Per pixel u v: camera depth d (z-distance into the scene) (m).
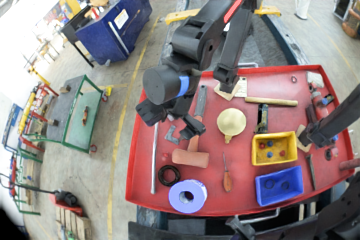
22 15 3.850
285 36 0.708
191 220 0.686
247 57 0.858
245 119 0.444
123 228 0.825
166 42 0.850
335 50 1.684
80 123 1.556
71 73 2.799
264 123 0.426
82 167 1.333
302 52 0.613
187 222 0.678
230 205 0.316
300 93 0.487
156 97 0.220
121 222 0.877
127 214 0.953
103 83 2.226
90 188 1.142
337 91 1.280
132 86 2.030
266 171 0.358
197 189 0.311
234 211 0.297
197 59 0.231
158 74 0.201
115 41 1.976
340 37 1.847
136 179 0.412
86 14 1.826
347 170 0.225
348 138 0.280
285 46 0.693
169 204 0.346
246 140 0.440
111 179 1.229
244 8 0.328
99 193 1.107
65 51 4.032
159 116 0.257
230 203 0.320
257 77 0.579
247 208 0.296
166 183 0.393
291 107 0.465
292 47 0.647
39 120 1.680
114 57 2.255
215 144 0.455
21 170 0.739
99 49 2.071
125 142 1.514
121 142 1.520
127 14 2.273
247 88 0.558
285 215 0.468
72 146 1.081
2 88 1.112
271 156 0.372
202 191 0.305
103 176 1.255
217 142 0.458
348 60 1.485
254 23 1.011
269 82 0.552
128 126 1.641
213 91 0.582
